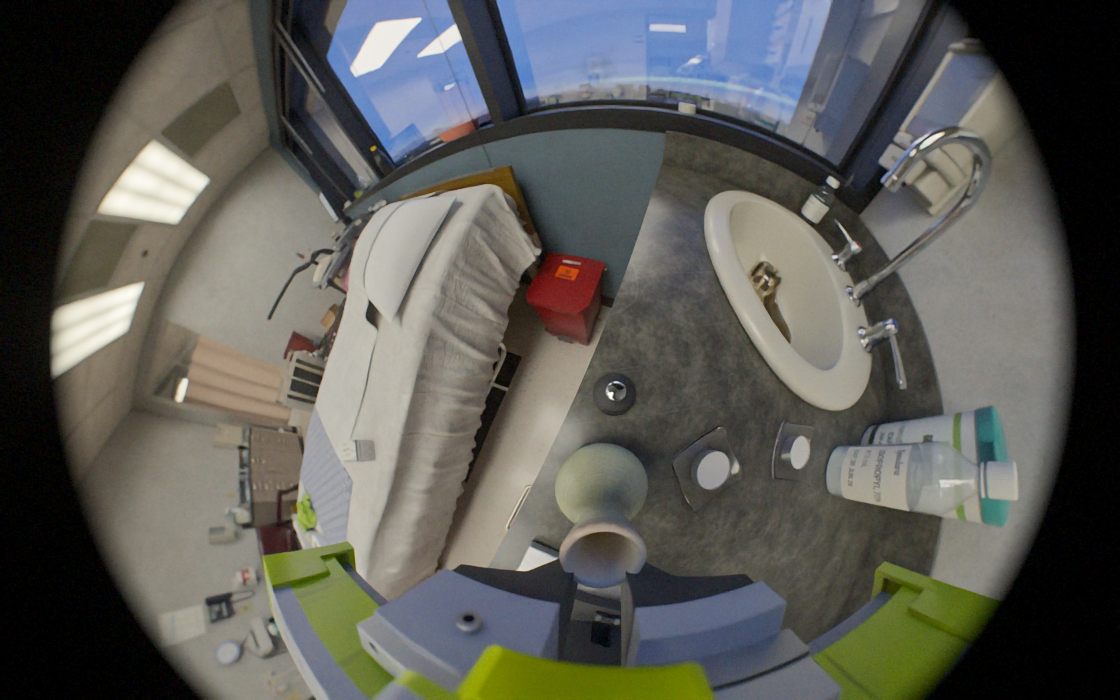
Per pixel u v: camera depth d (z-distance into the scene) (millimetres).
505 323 751
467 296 581
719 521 113
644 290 233
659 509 136
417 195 736
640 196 529
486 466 973
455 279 530
